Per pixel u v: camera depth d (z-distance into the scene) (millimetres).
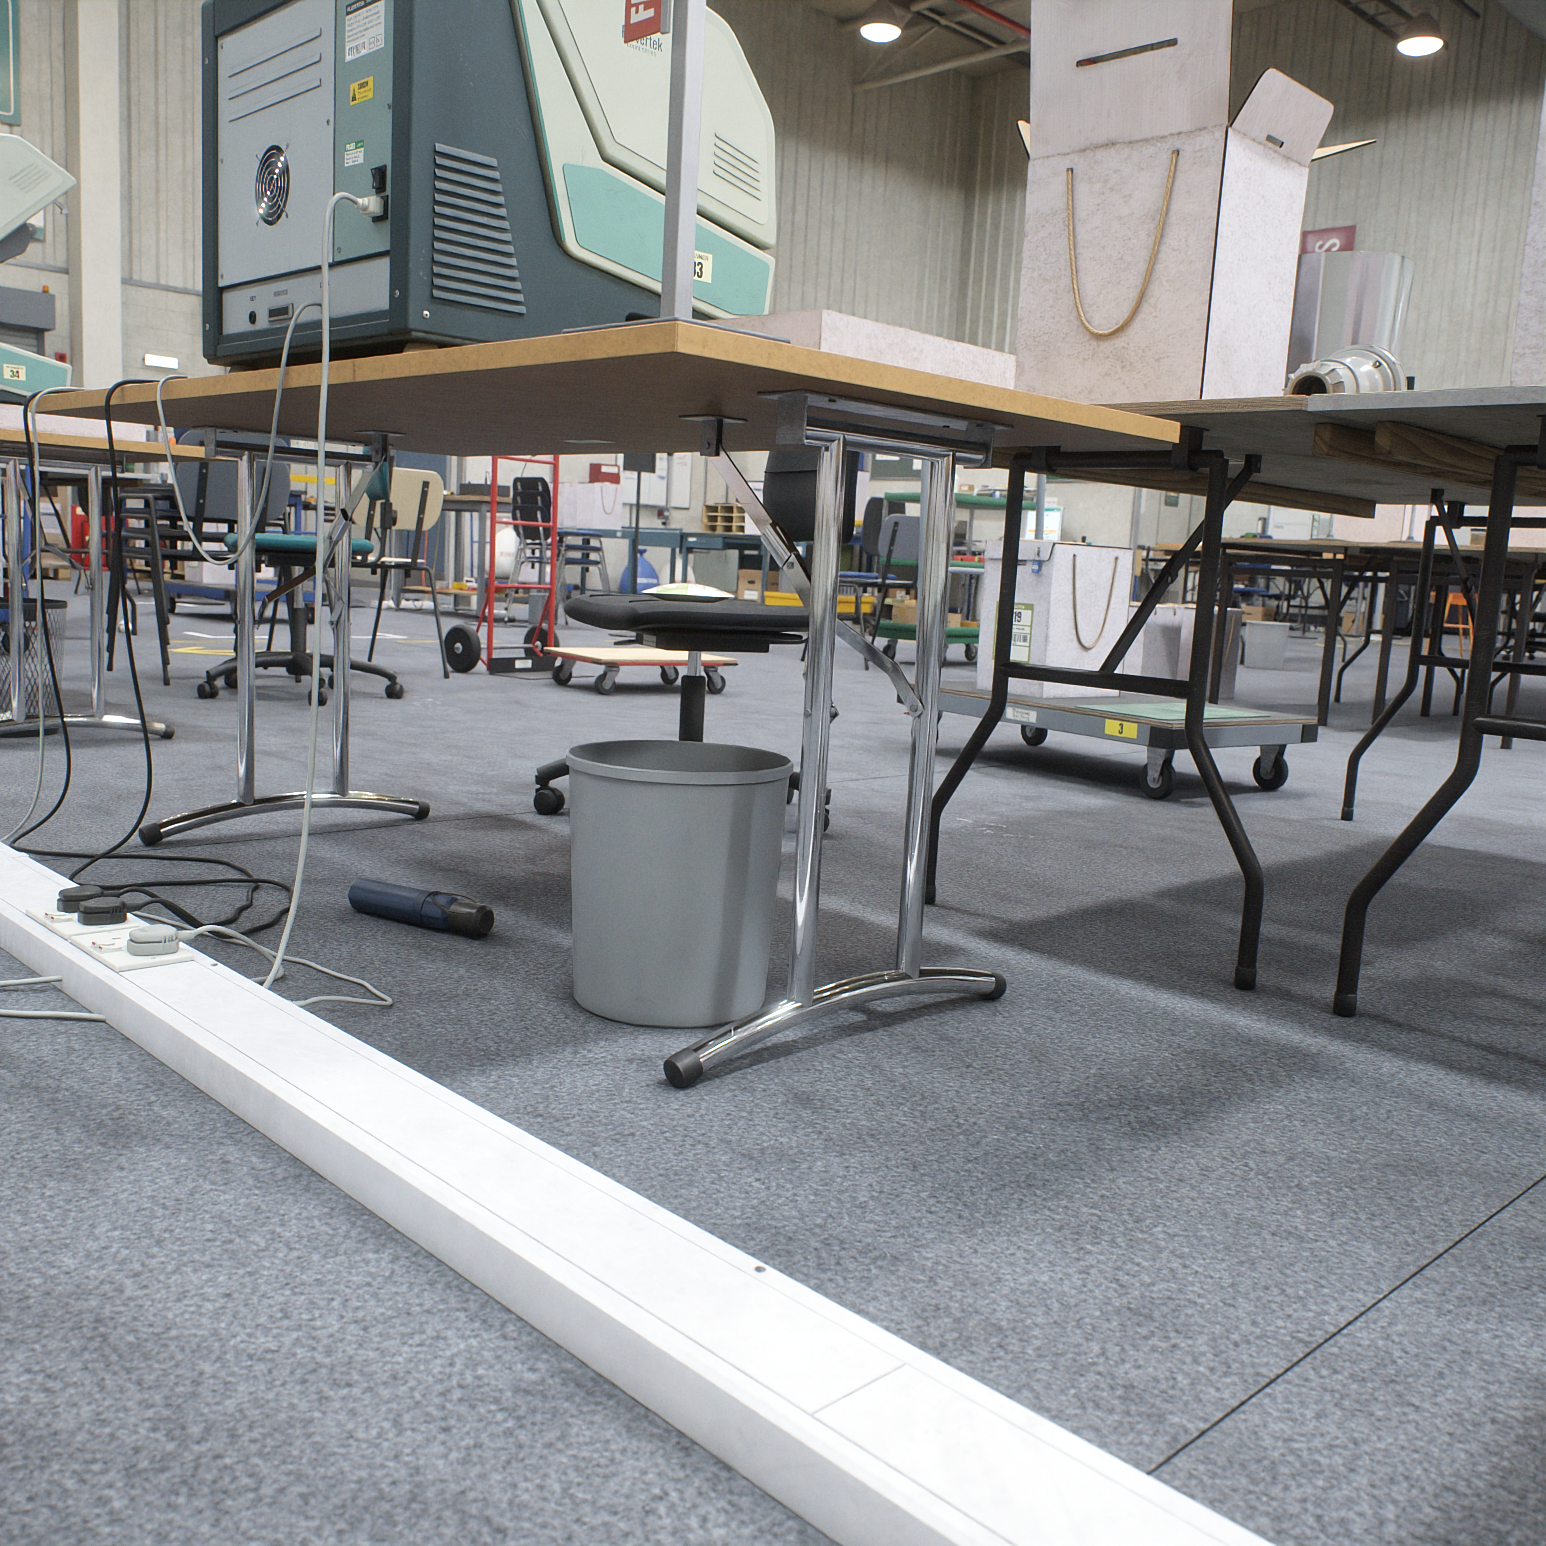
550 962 1885
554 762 2923
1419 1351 1038
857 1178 1277
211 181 1865
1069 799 3492
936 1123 1413
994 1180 1288
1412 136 20060
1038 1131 1407
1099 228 2190
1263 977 2004
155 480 16305
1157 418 1713
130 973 1594
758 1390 864
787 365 1286
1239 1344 1034
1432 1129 1470
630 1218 1076
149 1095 1374
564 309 1686
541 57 1611
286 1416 888
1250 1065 1635
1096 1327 1046
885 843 2814
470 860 2460
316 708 1611
